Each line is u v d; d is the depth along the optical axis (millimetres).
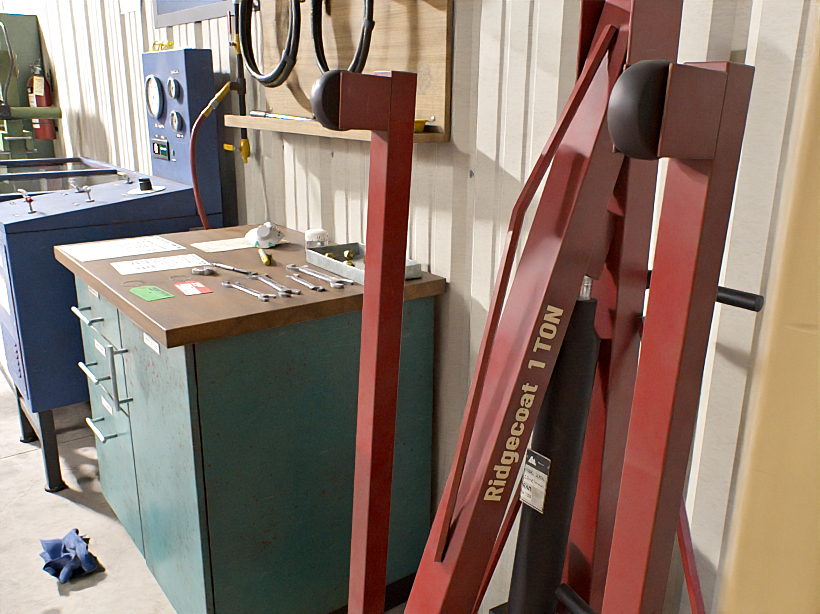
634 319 1114
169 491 1644
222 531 1541
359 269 1663
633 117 622
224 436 1490
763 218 1109
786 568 83
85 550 2069
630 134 630
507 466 1022
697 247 711
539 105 1430
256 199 2538
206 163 2528
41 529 2262
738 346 1176
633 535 807
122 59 3456
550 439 1098
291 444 1597
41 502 2409
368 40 1725
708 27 1129
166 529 1720
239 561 1585
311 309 1523
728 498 1237
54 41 4455
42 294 2304
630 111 621
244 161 2439
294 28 1948
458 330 1774
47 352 2353
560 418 1087
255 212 2559
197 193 2319
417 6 1644
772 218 1099
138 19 3187
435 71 1631
